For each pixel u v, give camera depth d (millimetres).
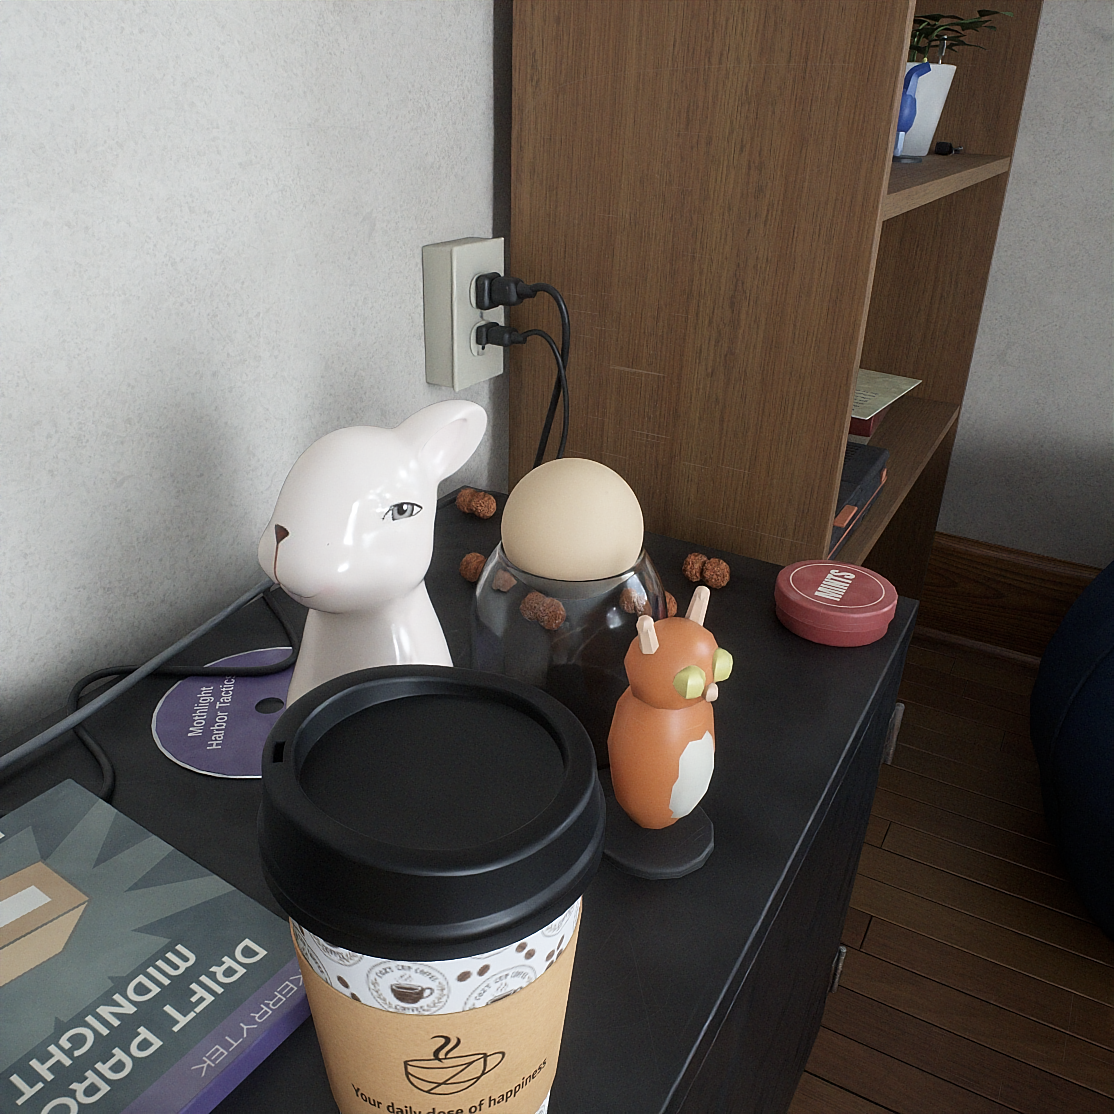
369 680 264
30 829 401
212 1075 308
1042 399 1412
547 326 825
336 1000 233
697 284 744
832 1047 917
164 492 599
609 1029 343
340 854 205
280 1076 323
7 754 459
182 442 602
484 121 790
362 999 228
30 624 538
